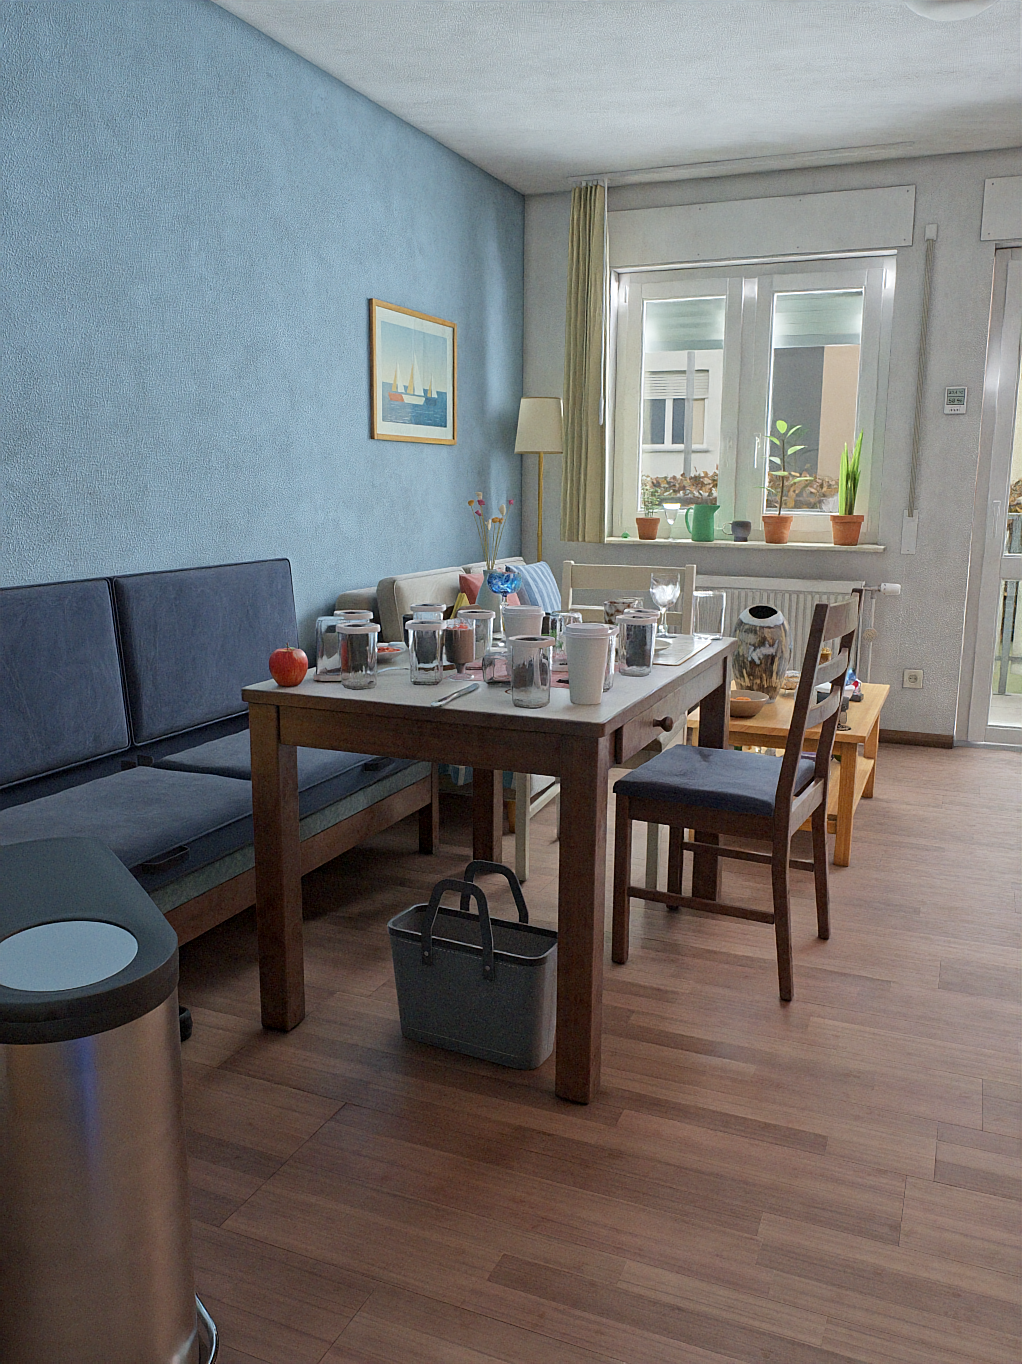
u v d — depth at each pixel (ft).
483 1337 4.869
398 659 8.318
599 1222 5.640
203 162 10.120
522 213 16.893
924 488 15.379
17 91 8.156
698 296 16.432
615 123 13.445
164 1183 4.154
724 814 8.074
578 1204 5.781
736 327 16.267
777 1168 6.093
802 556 16.205
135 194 9.363
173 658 9.647
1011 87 12.049
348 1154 6.198
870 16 10.257
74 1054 3.805
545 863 10.959
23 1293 3.952
